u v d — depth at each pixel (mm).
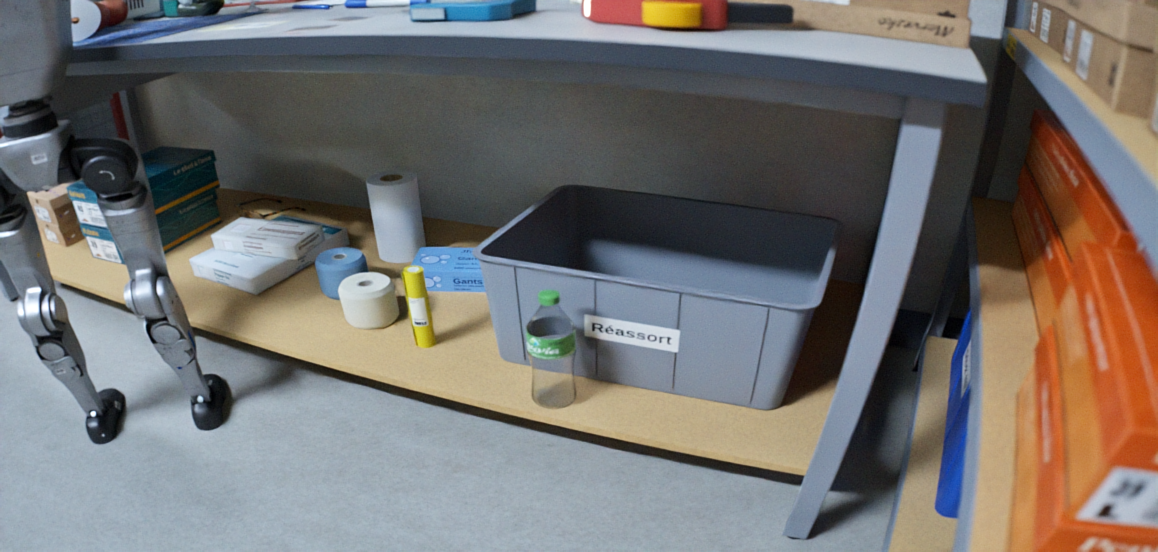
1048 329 673
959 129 1312
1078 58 672
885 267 783
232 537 1078
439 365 1276
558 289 1138
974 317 937
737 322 1063
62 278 1560
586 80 787
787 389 1209
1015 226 1142
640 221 1413
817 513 1045
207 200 1776
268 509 1151
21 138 922
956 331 1552
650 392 1208
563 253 1473
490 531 1135
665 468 1282
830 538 1103
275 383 1499
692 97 1480
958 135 1319
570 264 1507
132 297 1162
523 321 1207
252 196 2026
